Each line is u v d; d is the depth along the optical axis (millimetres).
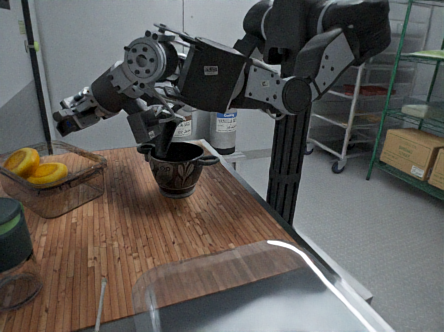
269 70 427
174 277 366
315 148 3152
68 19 1935
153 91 390
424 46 2469
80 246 411
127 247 413
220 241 432
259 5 756
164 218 480
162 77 388
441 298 1399
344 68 495
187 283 358
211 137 2404
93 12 1972
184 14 2188
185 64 415
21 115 1437
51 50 1968
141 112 412
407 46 2612
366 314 325
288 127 724
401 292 1434
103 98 405
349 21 492
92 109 422
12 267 290
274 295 348
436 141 2148
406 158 2244
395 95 2547
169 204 519
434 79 2388
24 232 300
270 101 435
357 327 310
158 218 480
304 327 310
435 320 1285
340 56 487
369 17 480
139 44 357
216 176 624
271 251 416
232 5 2287
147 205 514
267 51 708
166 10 2133
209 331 303
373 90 2558
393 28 2716
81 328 298
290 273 381
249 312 325
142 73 369
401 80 2711
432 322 1276
